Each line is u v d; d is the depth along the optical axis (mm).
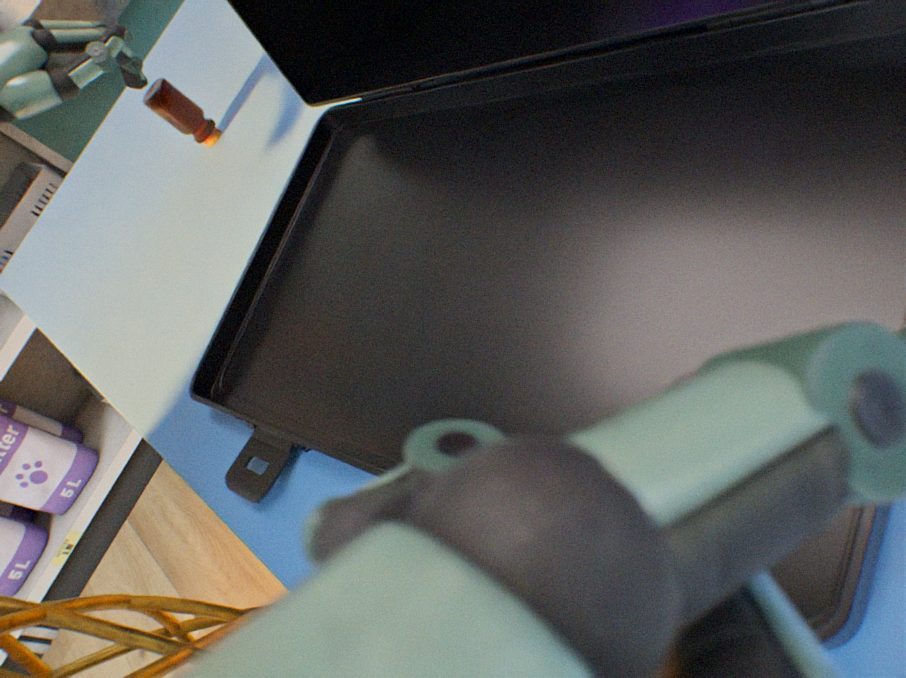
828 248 186
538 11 287
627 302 220
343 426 284
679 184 226
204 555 1522
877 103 194
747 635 51
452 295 274
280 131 476
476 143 306
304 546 71
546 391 226
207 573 1486
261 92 534
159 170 602
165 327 446
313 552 71
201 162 545
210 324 409
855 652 150
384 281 307
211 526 1555
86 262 610
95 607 380
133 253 546
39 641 1731
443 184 309
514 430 228
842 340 52
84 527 1697
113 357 476
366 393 283
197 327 418
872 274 176
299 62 367
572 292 236
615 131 255
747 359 58
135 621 1568
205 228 480
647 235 226
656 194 231
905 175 181
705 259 209
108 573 1732
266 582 1358
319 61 375
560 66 272
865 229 182
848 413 51
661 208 227
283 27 358
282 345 338
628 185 240
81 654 1642
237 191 475
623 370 211
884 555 155
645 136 244
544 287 245
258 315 365
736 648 50
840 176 192
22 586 1701
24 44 416
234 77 591
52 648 1734
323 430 291
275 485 301
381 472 239
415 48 339
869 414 51
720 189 216
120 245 574
